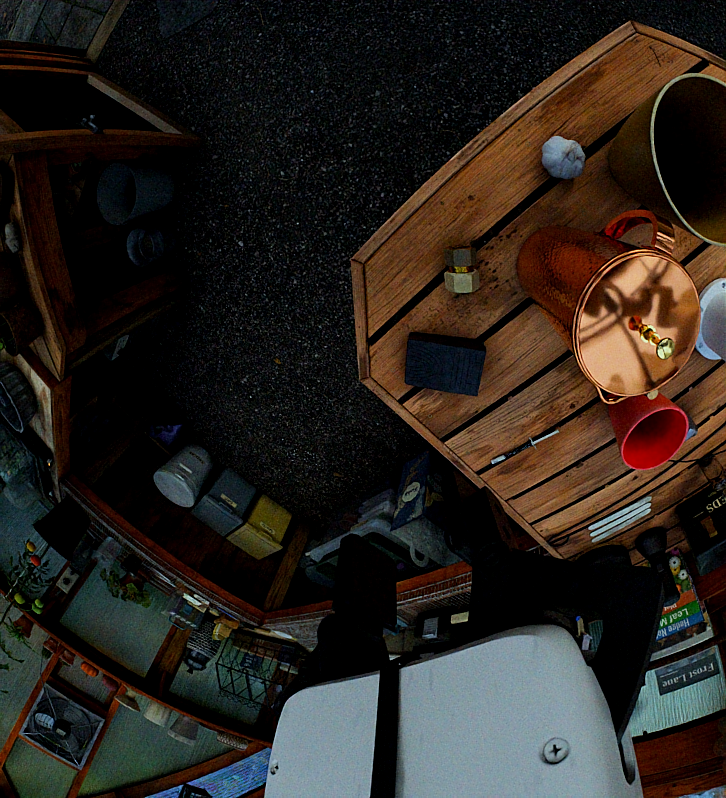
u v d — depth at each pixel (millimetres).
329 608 1179
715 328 275
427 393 483
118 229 1136
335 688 77
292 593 2264
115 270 1361
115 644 1250
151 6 548
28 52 378
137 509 1844
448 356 411
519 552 86
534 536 615
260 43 703
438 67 701
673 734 330
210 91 830
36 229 523
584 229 307
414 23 608
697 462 429
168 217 1172
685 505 473
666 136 185
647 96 183
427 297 405
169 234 1176
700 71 126
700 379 354
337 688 77
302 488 1948
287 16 631
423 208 344
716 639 381
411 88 767
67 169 853
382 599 129
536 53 585
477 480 557
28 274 563
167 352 1595
